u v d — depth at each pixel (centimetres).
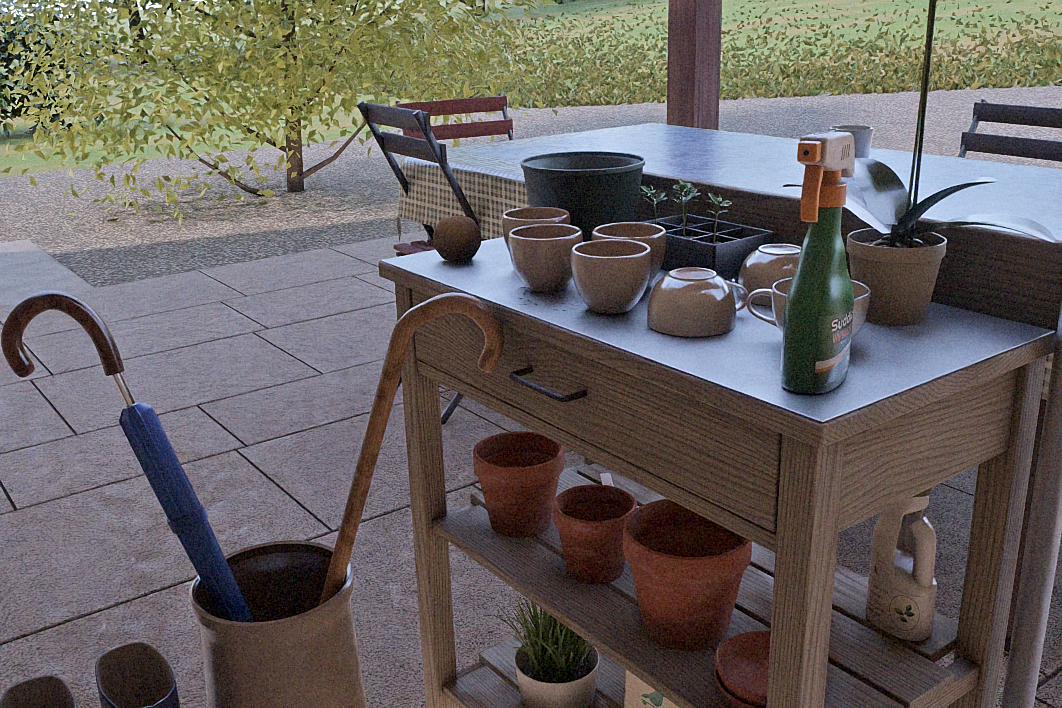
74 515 251.3
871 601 124.5
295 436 293.5
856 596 131.2
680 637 120.5
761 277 116.8
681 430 102.3
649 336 108.1
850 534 232.1
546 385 119.6
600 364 110.5
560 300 121.8
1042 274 106.1
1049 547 110.2
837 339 90.0
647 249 114.5
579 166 154.1
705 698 113.1
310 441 289.9
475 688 162.0
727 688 111.0
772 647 98.3
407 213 312.5
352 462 275.9
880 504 98.2
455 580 218.7
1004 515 113.0
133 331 393.1
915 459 100.0
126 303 430.8
